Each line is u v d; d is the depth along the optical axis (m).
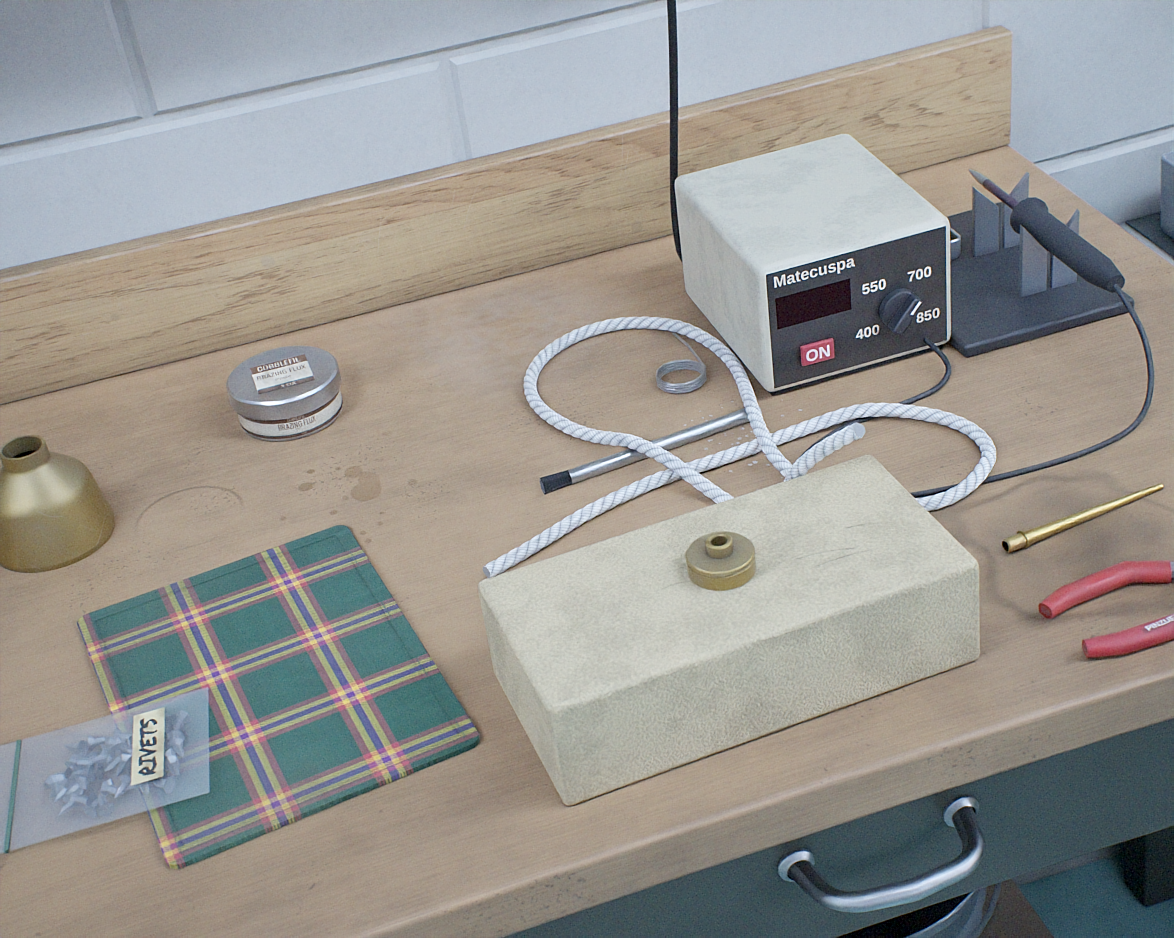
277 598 1.056
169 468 1.192
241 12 1.220
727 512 0.970
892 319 1.160
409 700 0.968
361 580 1.060
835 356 1.171
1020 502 1.055
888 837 0.997
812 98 1.360
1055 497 1.055
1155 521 1.026
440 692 0.970
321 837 0.898
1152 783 1.041
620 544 0.958
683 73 1.341
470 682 0.980
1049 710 0.913
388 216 1.301
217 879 0.884
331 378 1.201
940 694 0.930
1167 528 1.020
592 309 1.301
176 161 1.256
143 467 1.196
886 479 0.978
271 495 1.152
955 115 1.407
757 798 0.884
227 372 1.287
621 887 0.880
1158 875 1.870
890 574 0.911
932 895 1.032
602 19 1.304
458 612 1.031
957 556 0.917
